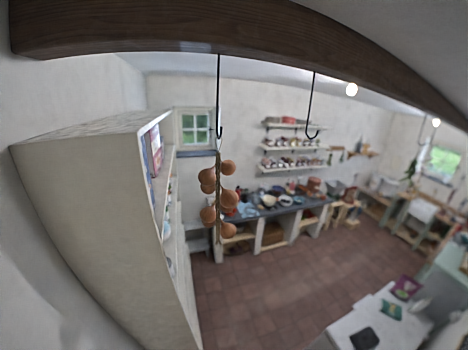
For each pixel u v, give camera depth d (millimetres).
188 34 312
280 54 399
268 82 2020
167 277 508
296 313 1703
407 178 1095
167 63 1112
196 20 303
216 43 345
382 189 3310
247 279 2147
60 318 279
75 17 217
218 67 436
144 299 524
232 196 523
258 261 2443
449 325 704
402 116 2965
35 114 293
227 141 2226
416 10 235
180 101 1834
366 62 479
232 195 524
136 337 636
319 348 972
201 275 2154
